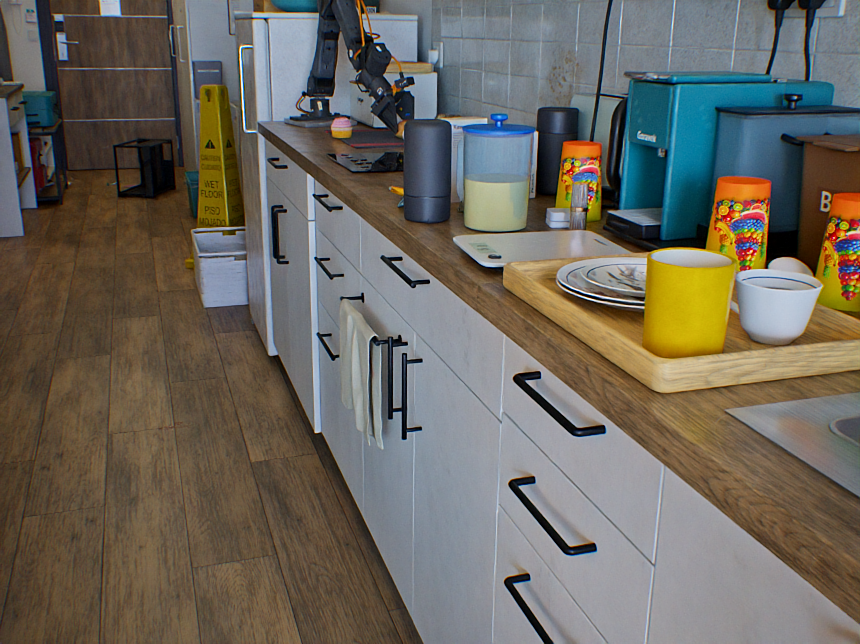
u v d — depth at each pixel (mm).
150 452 2678
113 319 3876
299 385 2778
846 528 592
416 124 1447
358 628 1907
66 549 2181
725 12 1596
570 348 918
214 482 2507
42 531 2257
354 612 1958
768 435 722
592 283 1083
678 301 833
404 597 1813
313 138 2603
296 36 3024
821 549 582
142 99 7744
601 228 1473
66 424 2859
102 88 7623
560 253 1230
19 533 2248
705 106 1270
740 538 730
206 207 4639
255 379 3238
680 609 825
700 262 891
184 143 7659
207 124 4527
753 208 1135
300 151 2331
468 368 1327
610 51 1986
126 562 2131
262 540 2228
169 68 7736
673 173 1286
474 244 1274
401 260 1617
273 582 2060
